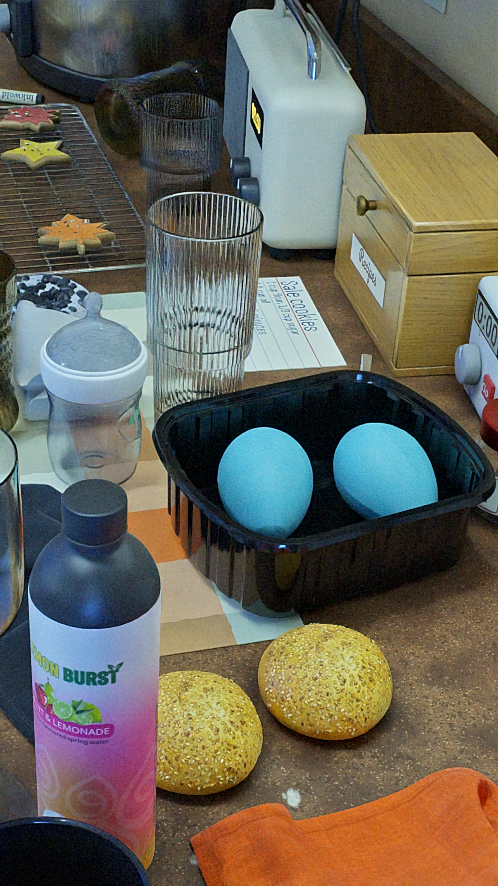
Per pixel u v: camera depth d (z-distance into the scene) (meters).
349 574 0.791
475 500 0.793
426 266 0.988
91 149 1.347
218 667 0.758
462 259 0.991
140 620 0.536
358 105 1.118
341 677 0.706
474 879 0.614
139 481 0.902
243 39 1.246
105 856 0.547
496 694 0.751
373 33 1.470
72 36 1.463
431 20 1.374
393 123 1.444
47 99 1.509
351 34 1.532
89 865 0.554
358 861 0.647
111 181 1.324
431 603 0.814
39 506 0.859
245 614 0.795
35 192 1.248
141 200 1.290
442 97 1.320
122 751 0.569
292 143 1.123
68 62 1.484
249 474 0.821
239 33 1.266
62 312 0.976
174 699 0.683
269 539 0.745
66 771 0.573
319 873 0.619
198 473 0.879
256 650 0.771
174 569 0.827
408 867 0.639
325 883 0.612
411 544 0.804
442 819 0.654
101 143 1.407
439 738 0.721
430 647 0.781
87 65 1.471
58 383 0.842
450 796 0.661
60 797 0.584
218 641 0.774
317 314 1.114
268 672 0.721
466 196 1.013
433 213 0.983
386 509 0.837
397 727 0.726
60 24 1.467
